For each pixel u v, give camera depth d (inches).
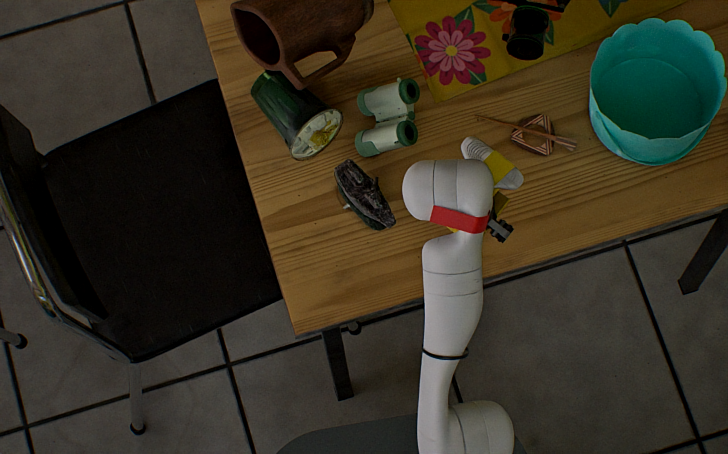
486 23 90.81
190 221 100.00
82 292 87.39
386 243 87.09
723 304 115.61
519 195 87.68
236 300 98.44
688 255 116.84
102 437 114.14
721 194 87.30
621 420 113.24
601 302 115.96
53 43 123.89
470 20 90.90
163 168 101.16
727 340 114.77
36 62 123.44
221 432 113.96
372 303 86.06
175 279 98.86
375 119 89.37
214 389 114.95
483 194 69.36
